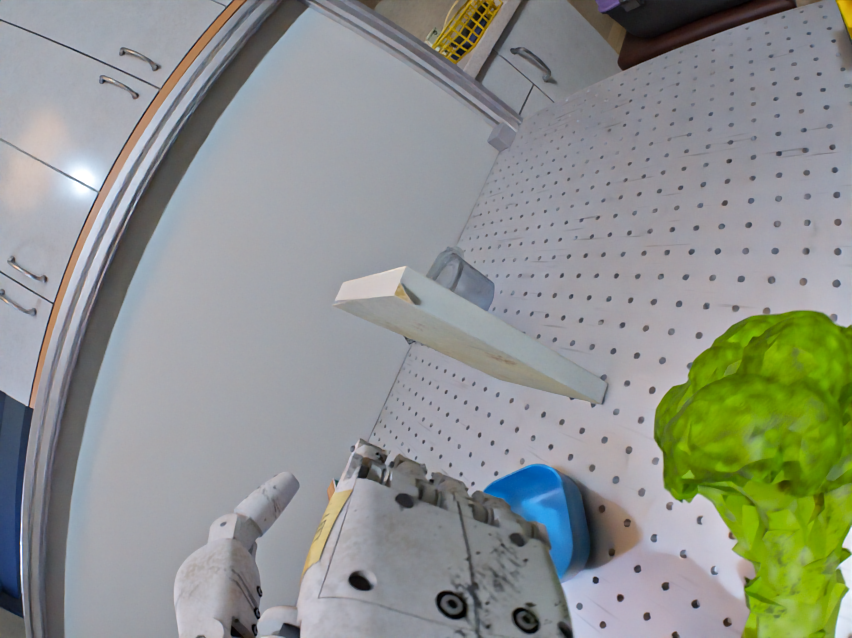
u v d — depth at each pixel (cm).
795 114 20.4
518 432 36.9
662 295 28.9
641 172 36.1
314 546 8.3
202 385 52.0
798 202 19.5
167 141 43.6
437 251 67.2
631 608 19.1
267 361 56.3
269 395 56.8
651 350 27.9
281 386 57.6
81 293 39.5
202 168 48.8
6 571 165.3
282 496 12.8
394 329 35.4
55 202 65.2
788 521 9.6
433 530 9.6
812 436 7.2
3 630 74.0
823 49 17.4
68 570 40.3
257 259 54.3
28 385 65.8
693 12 58.4
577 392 28.6
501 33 84.2
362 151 59.5
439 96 64.3
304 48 52.7
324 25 53.4
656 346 27.6
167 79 73.7
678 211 30.2
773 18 22.9
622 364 29.9
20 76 51.6
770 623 8.9
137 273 46.2
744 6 48.3
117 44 64.3
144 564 47.7
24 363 64.9
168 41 70.9
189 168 47.9
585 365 33.4
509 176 62.7
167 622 49.0
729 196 25.5
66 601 39.2
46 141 60.7
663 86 37.0
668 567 18.7
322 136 56.3
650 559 20.1
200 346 51.5
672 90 35.4
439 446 46.9
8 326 61.8
